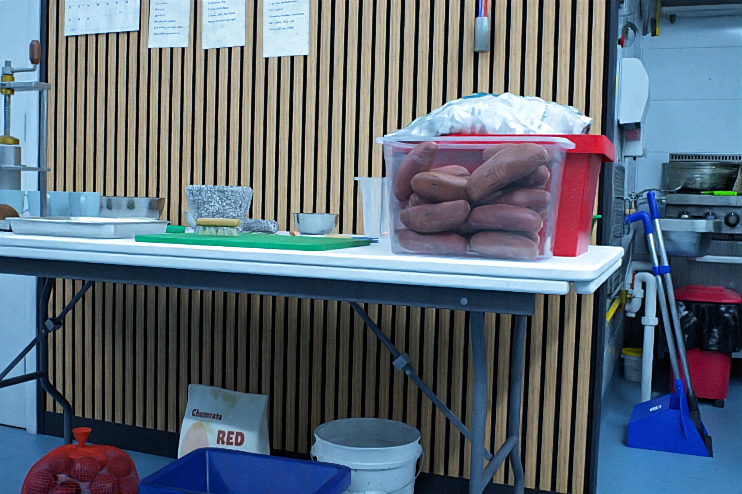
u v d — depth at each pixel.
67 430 2.423
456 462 2.156
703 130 4.483
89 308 2.589
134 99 2.486
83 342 2.615
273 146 2.315
